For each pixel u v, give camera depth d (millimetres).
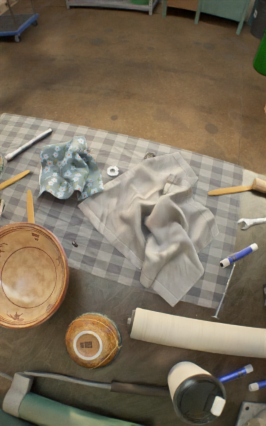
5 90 1951
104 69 2015
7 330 451
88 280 495
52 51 2164
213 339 396
